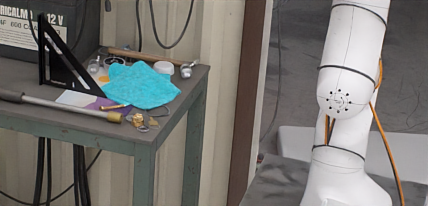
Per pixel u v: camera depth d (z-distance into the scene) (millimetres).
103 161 3009
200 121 2748
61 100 2456
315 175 2137
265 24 2963
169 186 3002
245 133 3003
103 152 2996
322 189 2129
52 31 2462
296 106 4531
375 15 1960
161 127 2379
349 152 2086
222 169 2930
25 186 3145
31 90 2497
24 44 2621
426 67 5049
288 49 5105
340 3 1959
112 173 3037
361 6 1940
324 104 1978
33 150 3082
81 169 2824
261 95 3058
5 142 3068
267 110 4472
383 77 4894
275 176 2358
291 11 5589
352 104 1959
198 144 2778
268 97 4590
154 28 2593
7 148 3080
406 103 4653
